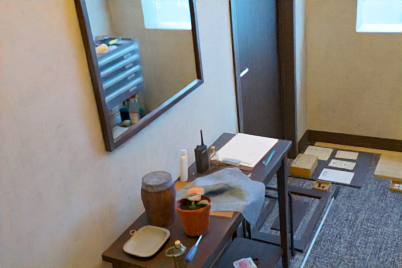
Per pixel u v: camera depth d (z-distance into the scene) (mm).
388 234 2856
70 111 1512
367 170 3476
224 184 1929
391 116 3599
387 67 3466
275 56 3361
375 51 3457
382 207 3092
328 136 3881
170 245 1700
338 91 3700
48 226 1488
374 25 3547
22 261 1415
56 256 1535
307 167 3453
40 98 1400
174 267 1597
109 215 1749
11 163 1337
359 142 3784
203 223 1699
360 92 3627
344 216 3043
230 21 2449
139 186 1897
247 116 3039
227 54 2466
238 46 2794
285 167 2340
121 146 1763
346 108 3728
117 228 1801
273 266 2435
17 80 1323
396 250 2730
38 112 1399
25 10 1322
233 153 2255
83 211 1621
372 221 2975
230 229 1769
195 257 1630
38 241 1460
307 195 3262
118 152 1752
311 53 3671
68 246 1578
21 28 1316
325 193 3248
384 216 3009
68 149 1524
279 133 3633
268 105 3353
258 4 2983
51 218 1495
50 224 1495
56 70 1442
